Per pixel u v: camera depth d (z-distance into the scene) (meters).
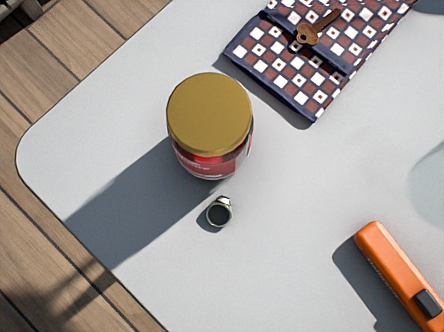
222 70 0.548
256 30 0.549
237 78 0.546
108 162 0.527
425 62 0.551
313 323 0.494
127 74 0.547
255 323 0.494
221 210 0.517
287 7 0.551
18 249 1.199
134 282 0.501
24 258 1.195
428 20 0.561
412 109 0.540
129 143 0.531
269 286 0.501
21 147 0.530
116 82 0.545
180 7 0.564
